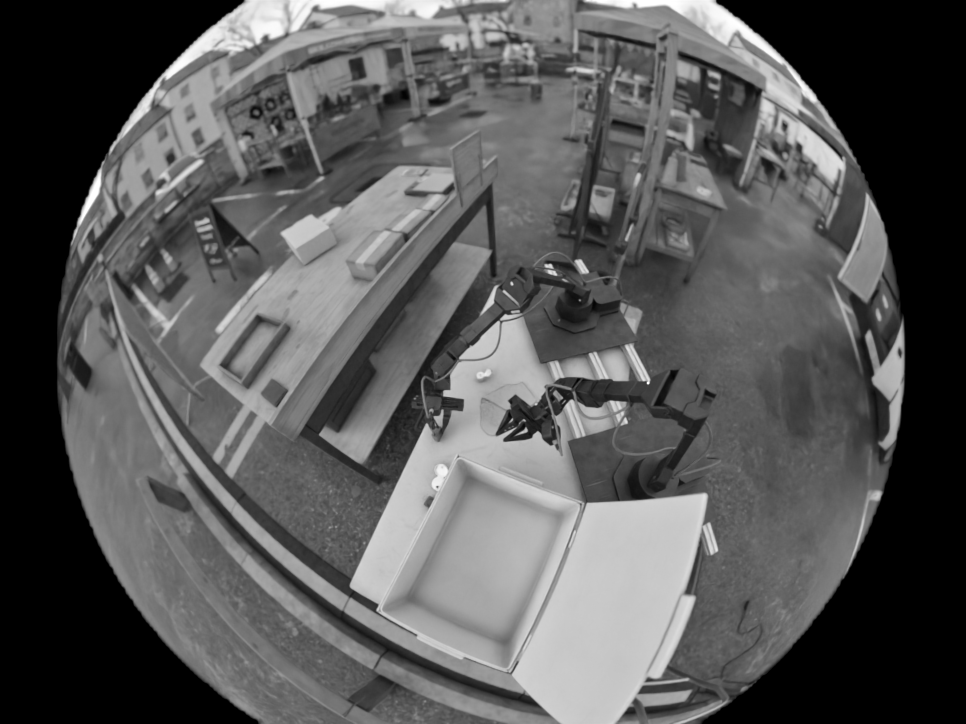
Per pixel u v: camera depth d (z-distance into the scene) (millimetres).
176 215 4424
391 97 7316
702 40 1977
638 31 2289
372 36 3416
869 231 835
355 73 6135
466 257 2169
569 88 7578
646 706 685
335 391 1074
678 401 465
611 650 290
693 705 553
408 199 1619
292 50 2404
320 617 1080
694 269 2136
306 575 1246
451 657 1019
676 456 573
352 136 4478
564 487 831
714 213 1704
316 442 1027
